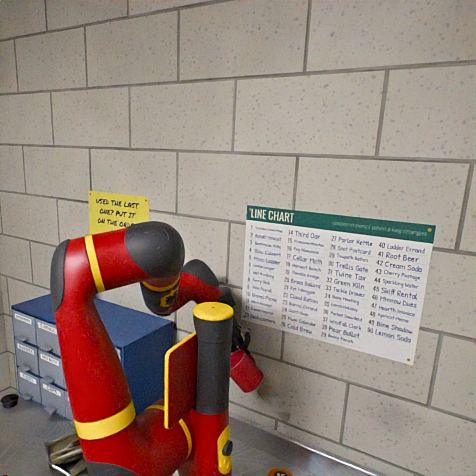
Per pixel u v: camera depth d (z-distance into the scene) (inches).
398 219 39.63
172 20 48.59
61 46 58.91
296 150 43.65
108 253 27.43
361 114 39.61
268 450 51.80
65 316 27.00
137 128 54.41
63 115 61.35
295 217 44.94
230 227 49.73
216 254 51.54
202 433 33.71
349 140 40.64
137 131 54.51
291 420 50.30
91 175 60.61
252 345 51.26
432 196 37.74
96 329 28.00
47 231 68.58
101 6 53.76
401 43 36.76
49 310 57.89
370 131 39.48
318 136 42.16
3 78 67.13
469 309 37.88
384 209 40.13
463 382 39.31
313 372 47.50
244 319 50.96
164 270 28.92
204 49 47.10
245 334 47.66
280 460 50.88
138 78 52.79
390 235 40.13
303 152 43.29
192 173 51.16
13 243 74.44
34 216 69.68
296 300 46.75
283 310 47.86
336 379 46.16
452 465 41.28
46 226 68.47
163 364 55.61
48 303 60.45
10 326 80.27
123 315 57.10
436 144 36.80
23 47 63.19
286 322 47.95
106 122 57.10
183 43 48.39
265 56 43.51
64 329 27.17
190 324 55.94
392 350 42.11
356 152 40.51
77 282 26.92
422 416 41.93
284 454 50.63
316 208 43.69
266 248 47.51
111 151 57.62
